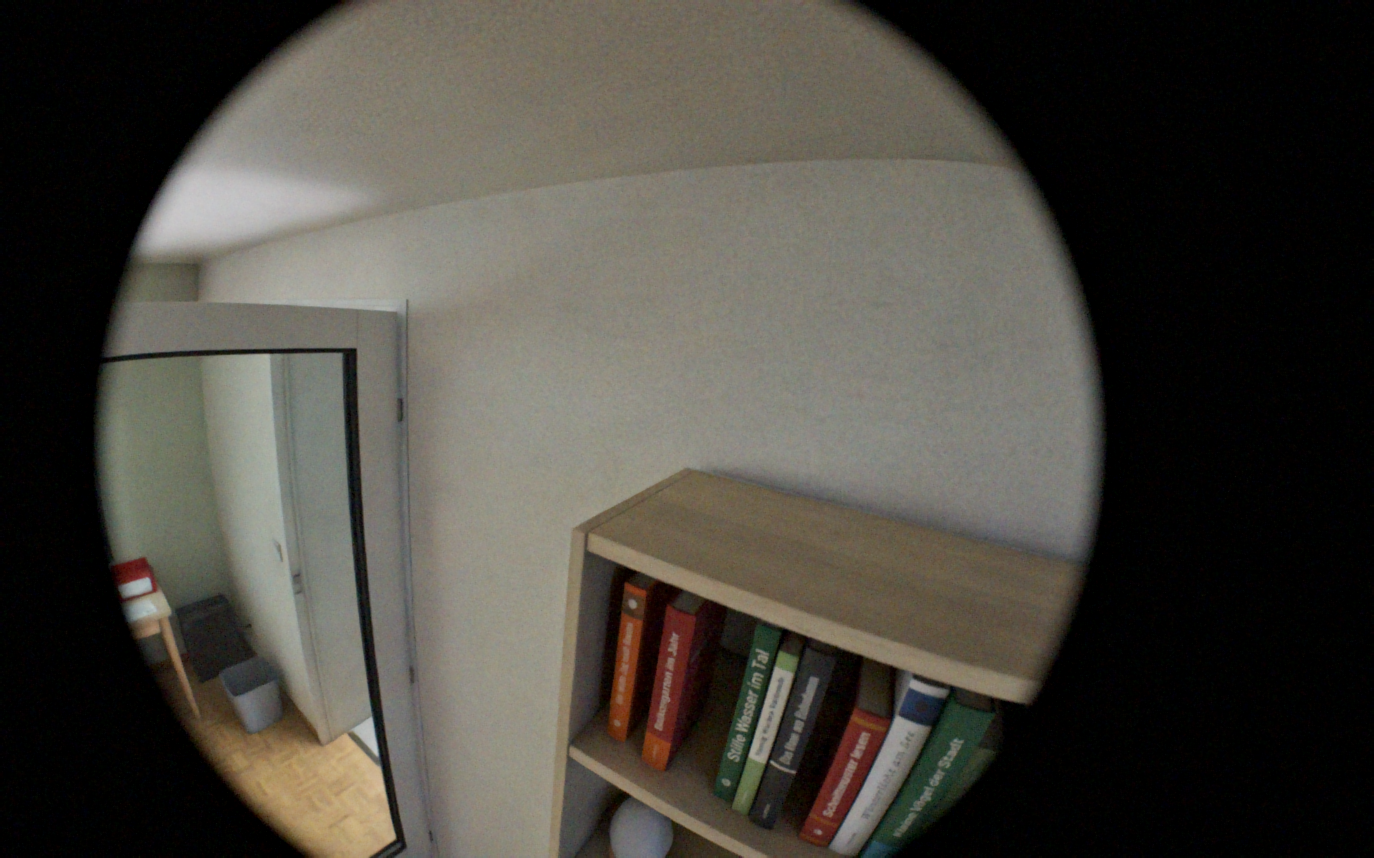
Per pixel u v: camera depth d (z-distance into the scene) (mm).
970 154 426
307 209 1010
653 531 452
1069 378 425
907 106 370
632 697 497
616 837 582
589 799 601
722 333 654
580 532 437
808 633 330
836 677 607
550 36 347
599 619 500
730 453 675
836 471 595
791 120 451
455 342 984
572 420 834
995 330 467
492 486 986
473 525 1044
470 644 1129
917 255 502
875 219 521
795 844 386
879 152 486
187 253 1697
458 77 421
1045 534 460
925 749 320
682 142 549
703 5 288
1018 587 374
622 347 751
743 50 340
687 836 651
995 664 266
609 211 726
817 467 608
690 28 319
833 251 555
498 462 963
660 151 586
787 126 466
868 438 567
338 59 371
